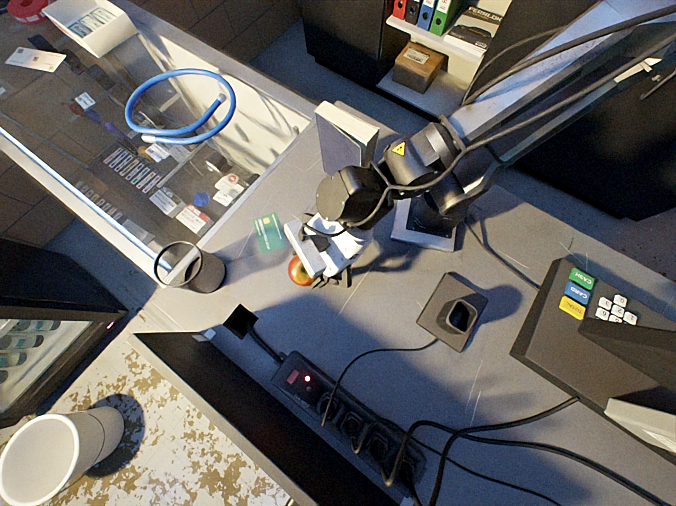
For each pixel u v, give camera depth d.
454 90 1.782
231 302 0.515
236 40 1.850
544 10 1.020
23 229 1.439
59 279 1.233
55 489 0.966
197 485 1.189
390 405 0.456
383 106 1.882
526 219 0.565
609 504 0.410
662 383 0.333
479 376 0.469
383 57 1.656
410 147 0.300
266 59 2.044
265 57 2.051
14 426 1.271
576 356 0.435
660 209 1.346
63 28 0.723
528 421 0.440
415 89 1.772
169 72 0.695
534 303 0.496
